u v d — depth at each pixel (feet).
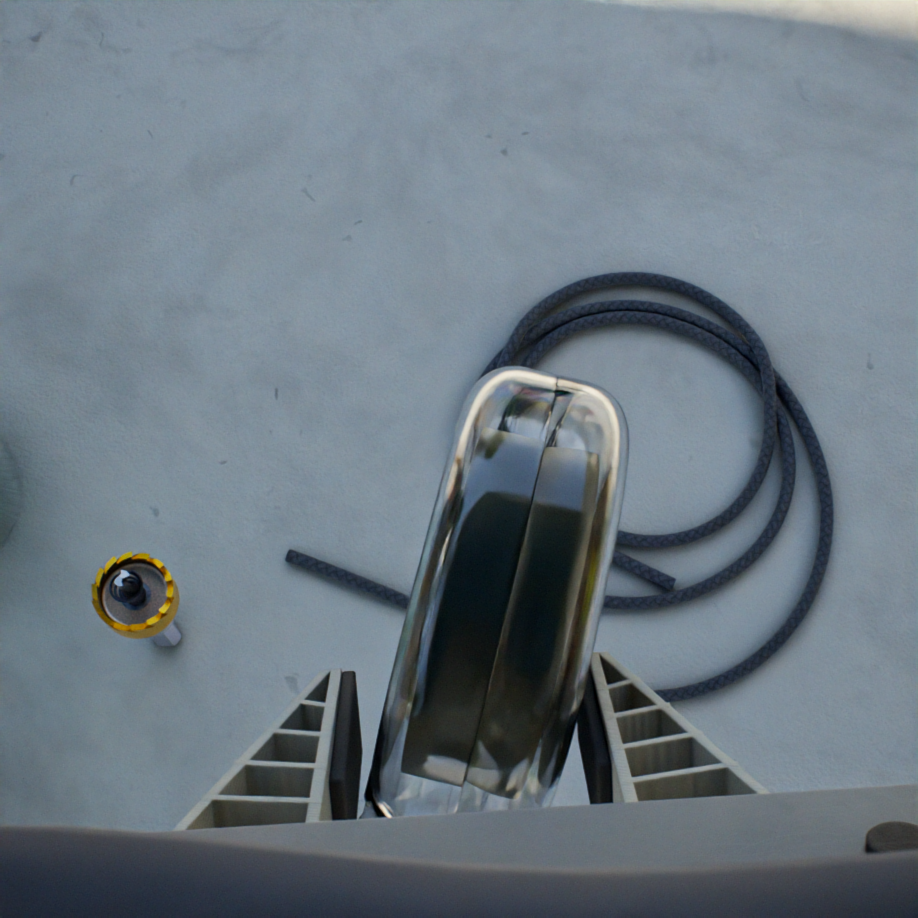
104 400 1.822
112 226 1.898
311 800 0.611
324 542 1.770
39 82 1.963
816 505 1.798
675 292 1.885
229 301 1.868
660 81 1.984
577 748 1.698
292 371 1.839
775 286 1.891
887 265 1.903
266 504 1.784
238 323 1.859
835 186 1.939
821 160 1.951
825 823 0.456
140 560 1.550
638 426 1.826
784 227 1.918
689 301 1.881
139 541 1.766
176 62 1.978
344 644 1.731
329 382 1.836
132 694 1.707
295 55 1.985
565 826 0.463
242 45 1.988
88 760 1.682
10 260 1.880
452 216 1.913
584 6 2.019
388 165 1.935
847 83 1.989
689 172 1.941
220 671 1.718
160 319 1.858
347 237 1.900
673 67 1.991
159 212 1.906
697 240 1.909
